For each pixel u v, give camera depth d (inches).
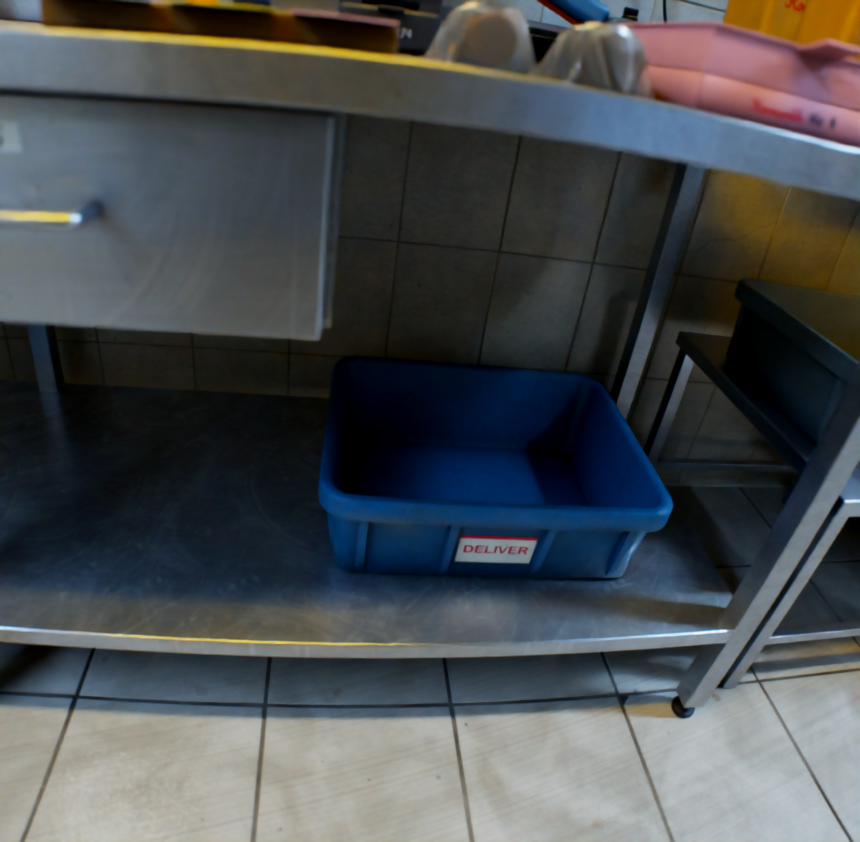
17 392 44.19
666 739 37.11
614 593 35.34
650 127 16.85
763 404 40.11
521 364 52.61
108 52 14.26
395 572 34.17
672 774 35.00
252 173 17.20
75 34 13.94
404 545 32.88
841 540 57.36
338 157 18.10
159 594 30.75
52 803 28.72
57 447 39.47
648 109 16.57
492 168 43.60
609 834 31.52
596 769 34.95
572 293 49.60
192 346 48.38
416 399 44.47
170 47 14.41
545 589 35.02
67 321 18.82
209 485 38.71
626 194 45.61
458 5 37.53
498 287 48.65
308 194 17.73
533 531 32.93
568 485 43.65
